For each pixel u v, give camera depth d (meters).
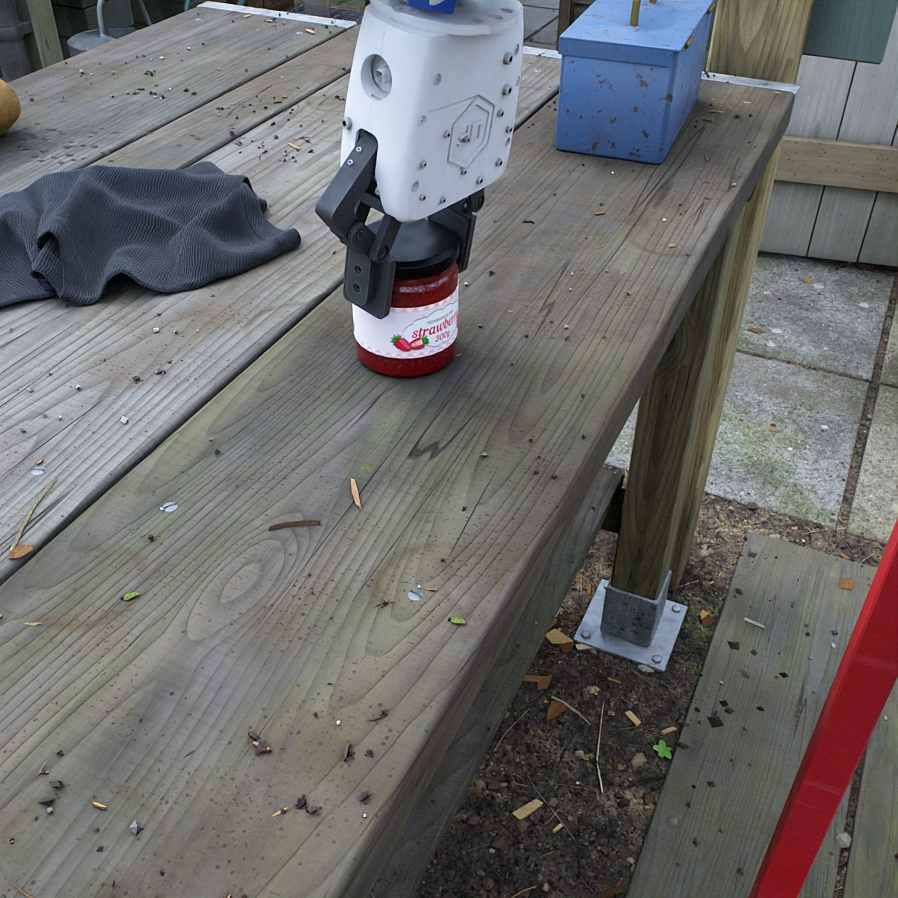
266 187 0.837
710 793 1.287
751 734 1.358
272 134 0.932
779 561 1.622
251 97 1.012
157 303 0.683
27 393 0.598
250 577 0.478
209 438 0.564
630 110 0.856
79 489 0.529
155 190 0.779
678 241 0.761
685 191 0.834
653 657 1.452
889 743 1.348
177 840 0.371
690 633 1.506
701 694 1.412
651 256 0.741
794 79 1.121
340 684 0.428
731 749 1.340
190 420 0.578
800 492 1.760
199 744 0.404
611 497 1.351
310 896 0.354
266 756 0.400
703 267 0.762
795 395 1.996
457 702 0.436
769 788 1.293
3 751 0.401
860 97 2.178
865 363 2.089
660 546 1.354
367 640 0.447
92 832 0.373
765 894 0.858
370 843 0.374
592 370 0.620
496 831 1.245
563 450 0.557
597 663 1.456
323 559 0.488
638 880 1.195
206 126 0.947
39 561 0.486
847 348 2.135
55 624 0.454
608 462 1.825
